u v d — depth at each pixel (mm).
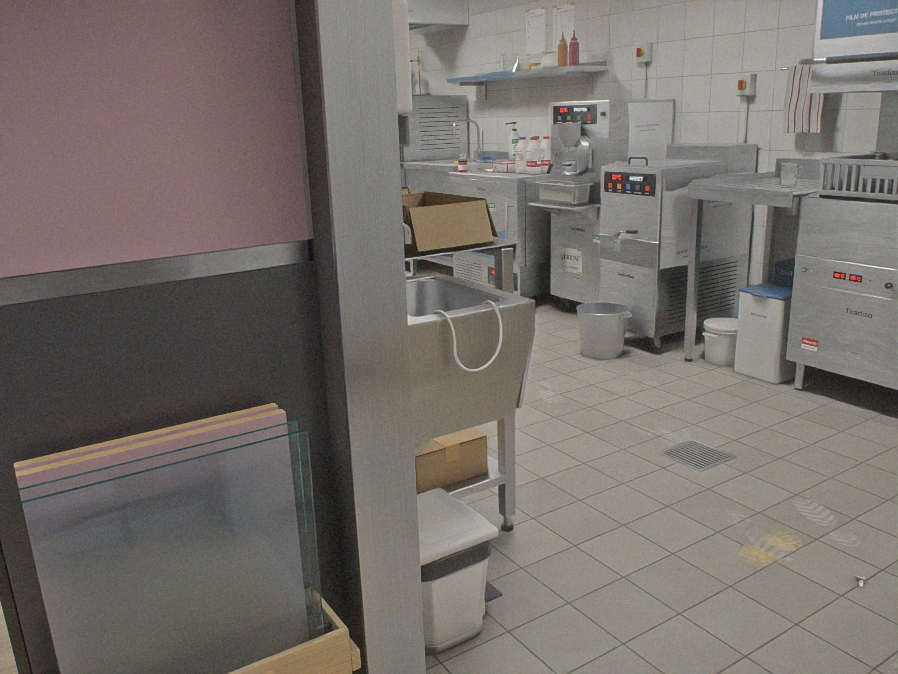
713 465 2733
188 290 1211
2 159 1033
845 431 2976
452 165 5405
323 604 1379
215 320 1245
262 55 1192
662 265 3845
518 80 5639
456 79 5805
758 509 2427
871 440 2888
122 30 1077
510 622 1932
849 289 3097
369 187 1236
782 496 2501
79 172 1088
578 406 3332
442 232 1995
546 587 2070
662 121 4426
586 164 4387
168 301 1198
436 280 1875
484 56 5931
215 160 1189
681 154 4183
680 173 3770
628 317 4058
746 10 3970
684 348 3863
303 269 1309
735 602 1974
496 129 5972
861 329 3083
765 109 3985
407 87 1372
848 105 3609
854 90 2929
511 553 2237
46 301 1102
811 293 3243
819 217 3151
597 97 4994
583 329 3937
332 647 1300
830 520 2344
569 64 4873
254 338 1289
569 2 5049
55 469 1078
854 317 3099
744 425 3070
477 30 5946
